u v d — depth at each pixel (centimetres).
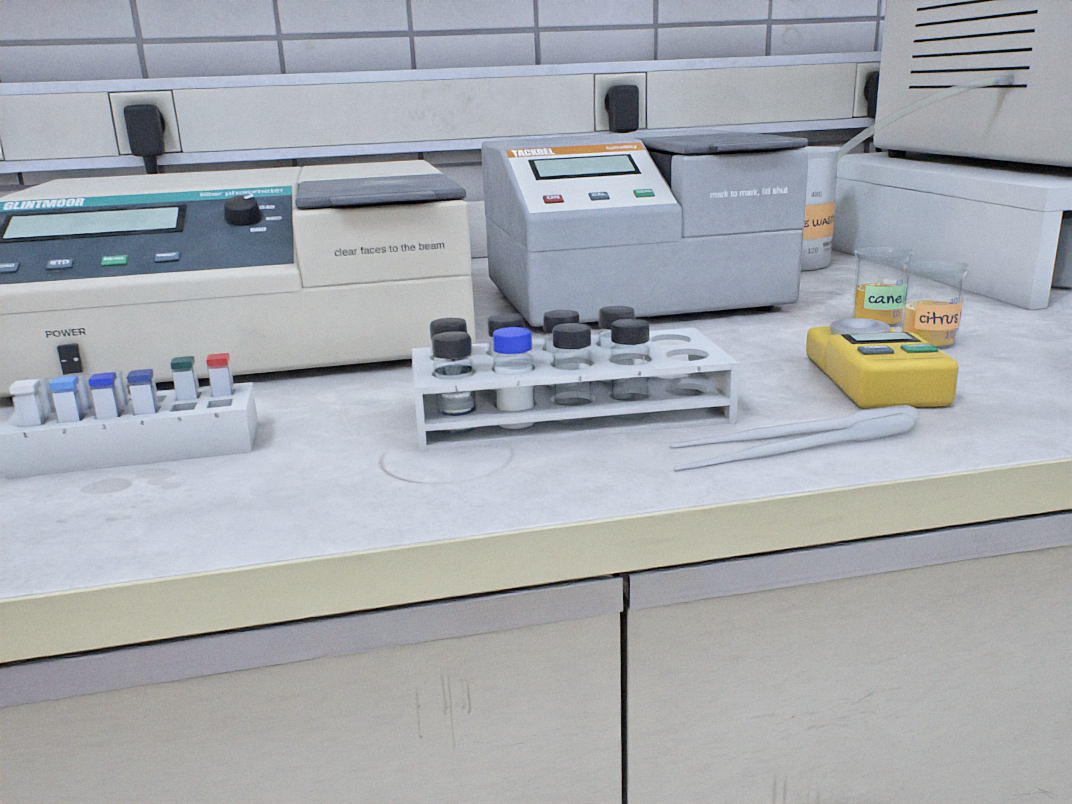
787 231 79.1
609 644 51.3
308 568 42.5
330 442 56.2
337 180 76.0
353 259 66.2
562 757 53.2
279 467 52.7
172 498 49.2
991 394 59.7
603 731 53.2
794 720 56.0
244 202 69.8
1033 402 58.0
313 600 43.1
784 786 57.5
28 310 62.8
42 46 98.5
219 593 42.0
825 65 112.3
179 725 47.3
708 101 110.7
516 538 44.3
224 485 50.6
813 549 51.7
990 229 83.3
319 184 73.4
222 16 101.1
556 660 50.9
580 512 45.7
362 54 105.3
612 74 107.4
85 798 47.6
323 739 49.4
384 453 54.1
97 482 51.7
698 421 56.3
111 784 47.6
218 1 100.6
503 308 88.0
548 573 45.3
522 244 76.7
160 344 65.3
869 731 57.5
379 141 104.3
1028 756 61.2
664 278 78.1
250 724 48.2
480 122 106.0
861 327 66.3
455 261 67.8
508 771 52.7
